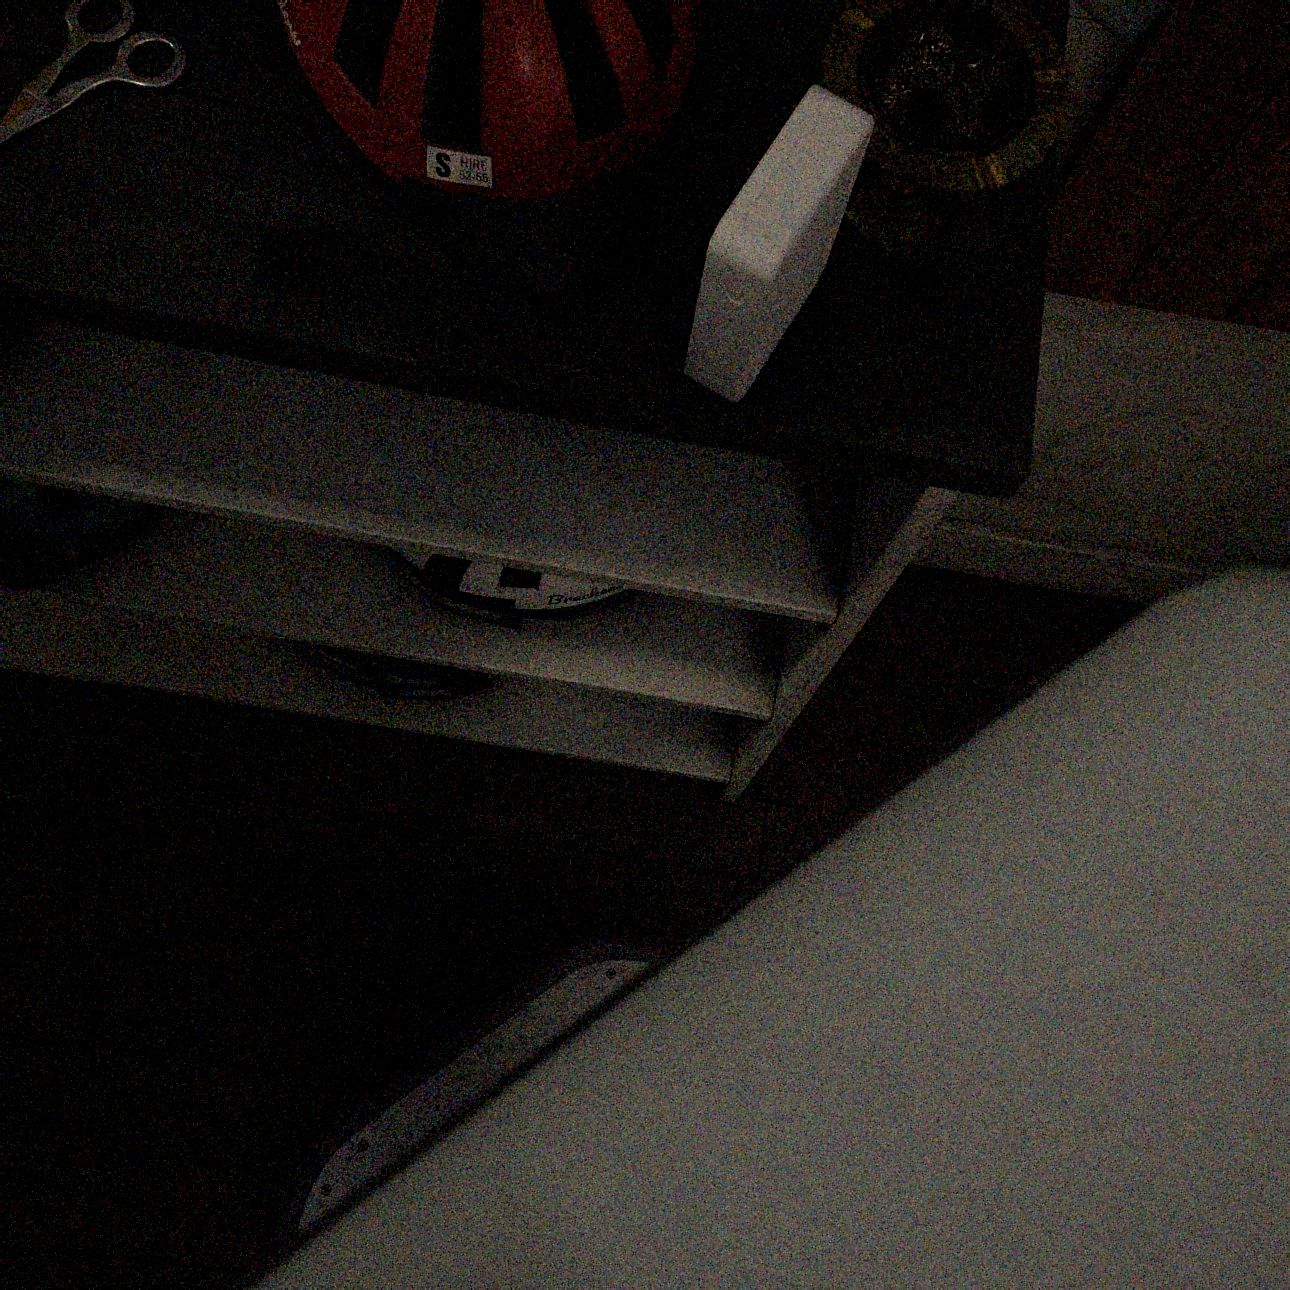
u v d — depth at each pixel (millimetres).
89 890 1448
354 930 1462
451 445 948
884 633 1637
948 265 681
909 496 770
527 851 1507
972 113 587
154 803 1483
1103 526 1527
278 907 1461
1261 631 155
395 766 1522
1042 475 1434
